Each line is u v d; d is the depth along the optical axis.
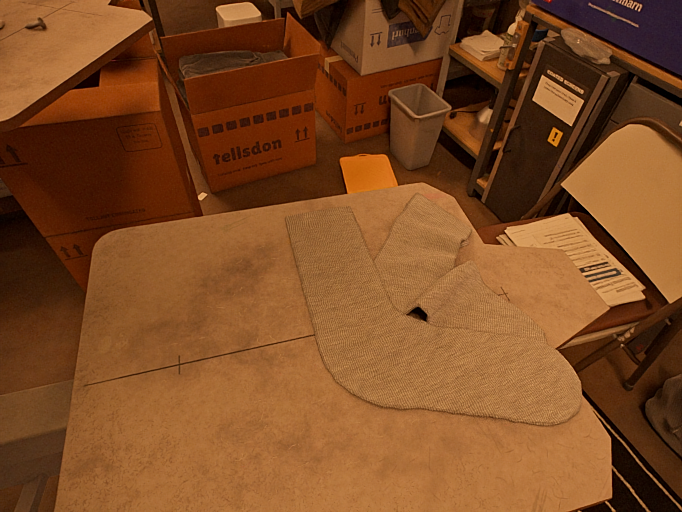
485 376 0.409
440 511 0.342
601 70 1.220
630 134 1.098
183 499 0.342
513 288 0.488
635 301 1.086
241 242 0.520
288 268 0.496
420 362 0.420
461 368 0.418
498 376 0.411
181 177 1.286
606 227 1.135
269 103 1.803
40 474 0.926
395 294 0.473
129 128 1.132
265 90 1.738
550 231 1.177
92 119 1.089
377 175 2.059
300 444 0.371
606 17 1.221
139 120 1.124
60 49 0.824
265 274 0.490
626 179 1.105
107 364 0.413
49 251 1.732
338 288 0.476
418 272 0.482
